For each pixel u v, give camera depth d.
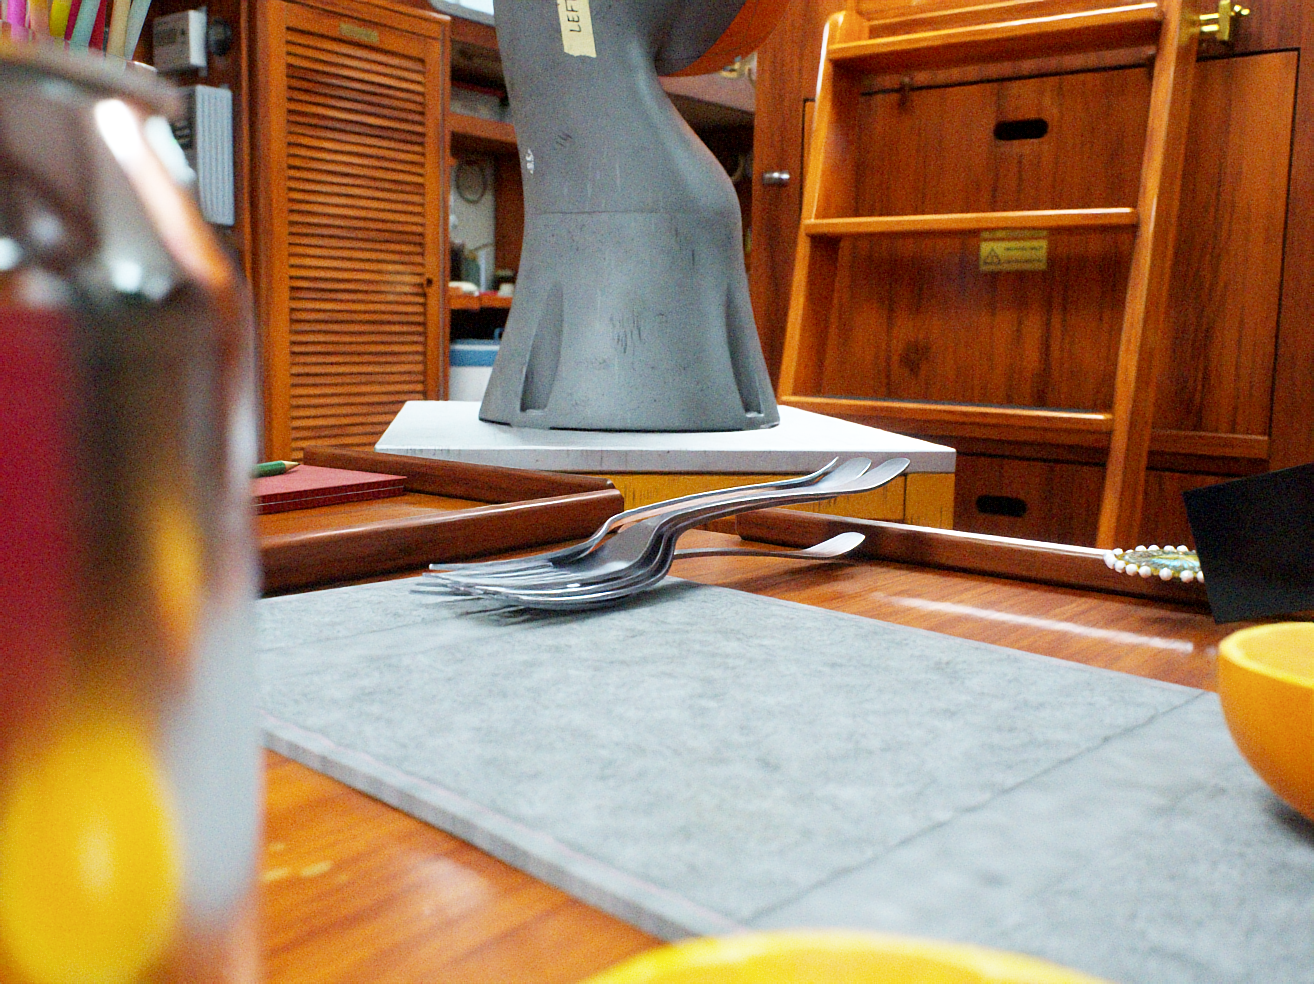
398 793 0.245
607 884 0.206
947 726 0.293
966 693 0.320
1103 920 0.197
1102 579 0.466
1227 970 0.183
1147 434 1.567
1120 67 1.716
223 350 0.105
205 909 0.106
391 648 0.349
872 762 0.267
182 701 0.102
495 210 3.569
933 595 0.458
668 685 0.320
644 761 0.264
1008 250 1.815
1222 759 0.274
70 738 0.092
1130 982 0.179
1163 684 0.333
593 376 0.907
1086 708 0.310
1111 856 0.222
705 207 0.934
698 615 0.399
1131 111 1.696
